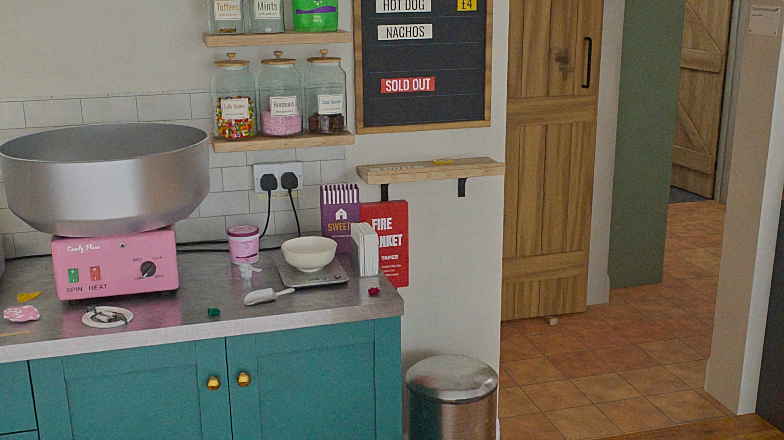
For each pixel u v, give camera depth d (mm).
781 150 3047
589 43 3869
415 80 2594
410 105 2618
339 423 2173
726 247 3312
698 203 6323
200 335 1973
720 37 6117
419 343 2870
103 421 2002
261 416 2108
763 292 3203
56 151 2279
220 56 2439
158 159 1951
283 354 2078
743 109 3145
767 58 2997
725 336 3367
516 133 3961
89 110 2377
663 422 3290
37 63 2316
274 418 2119
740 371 3294
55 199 1909
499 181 2783
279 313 2018
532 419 3323
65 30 2312
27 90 2328
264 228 2606
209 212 2547
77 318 2002
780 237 3127
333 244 2289
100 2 2316
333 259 2336
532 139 3989
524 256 4136
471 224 2799
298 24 2376
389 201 2679
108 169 1896
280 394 2106
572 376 3669
